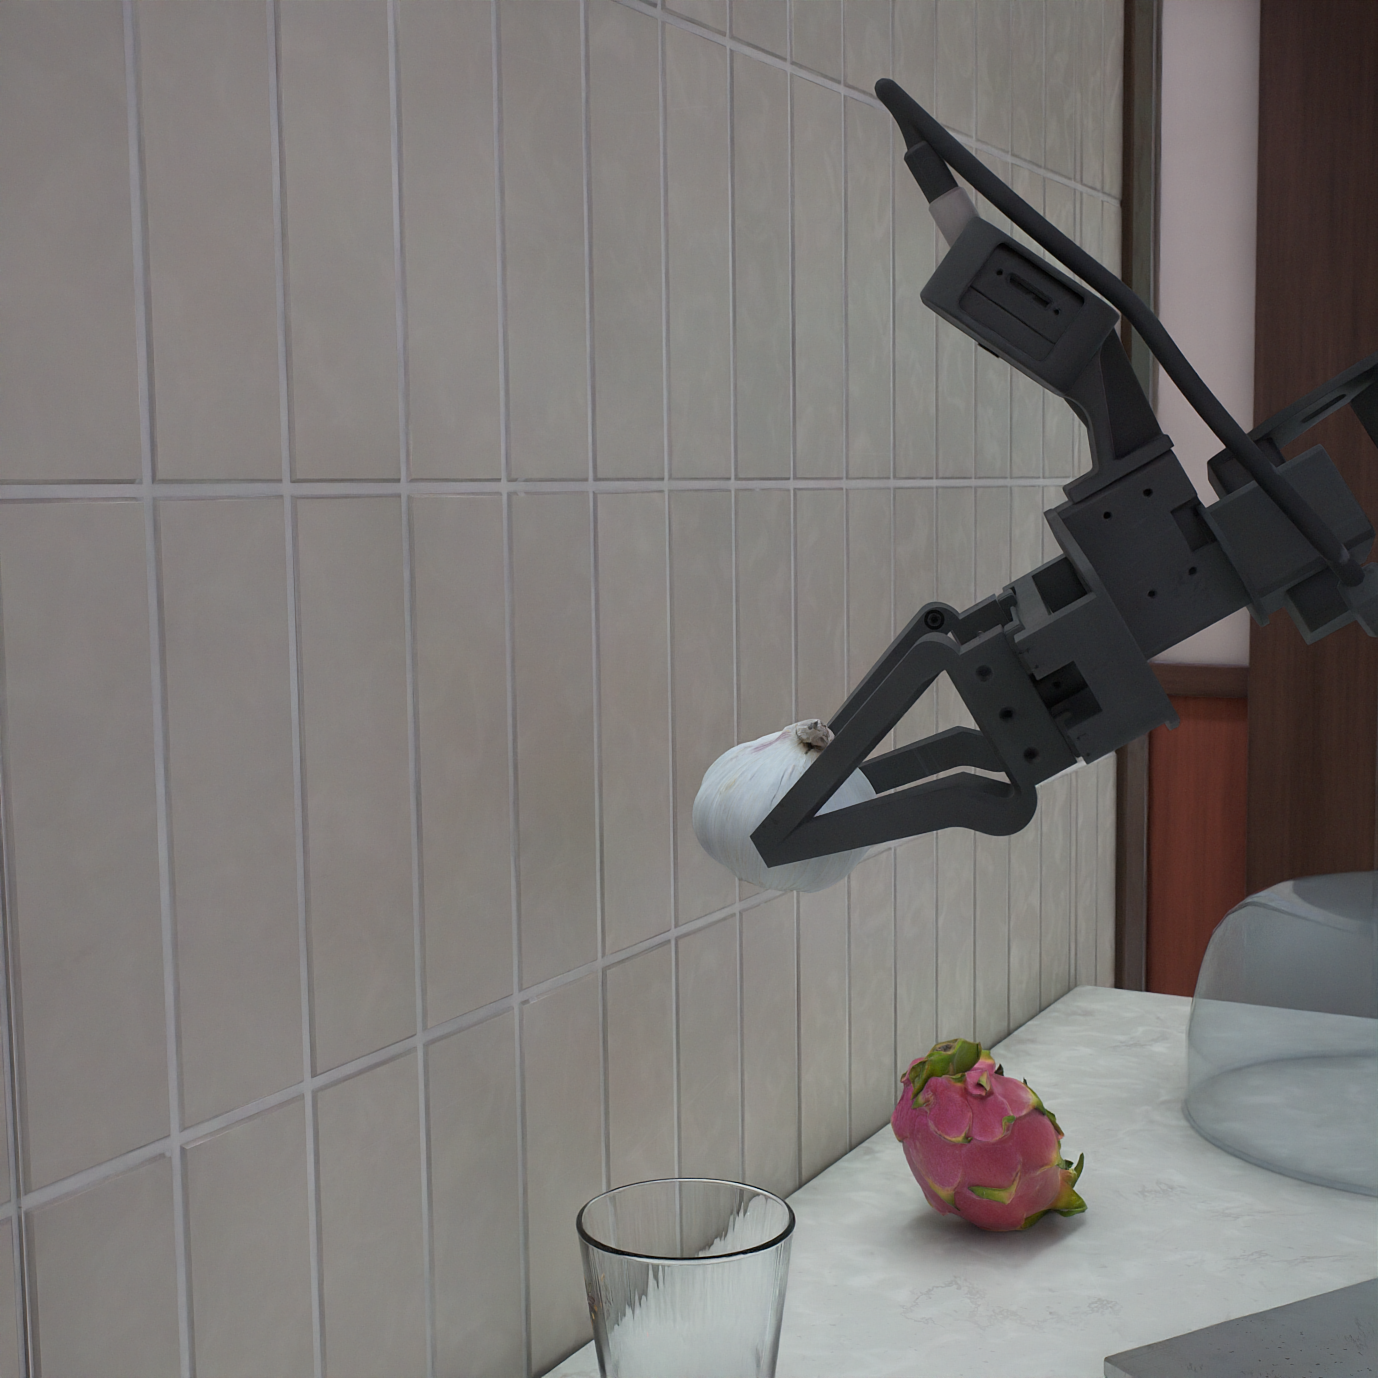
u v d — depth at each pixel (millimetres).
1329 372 2491
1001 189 511
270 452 658
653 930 899
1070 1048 1292
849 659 1079
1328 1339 827
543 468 803
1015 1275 922
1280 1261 935
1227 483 528
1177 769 2672
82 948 593
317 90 671
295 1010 680
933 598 1183
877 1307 888
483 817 776
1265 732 2575
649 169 869
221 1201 651
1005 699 485
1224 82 2552
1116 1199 1018
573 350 820
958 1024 1248
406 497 726
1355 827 2530
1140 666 458
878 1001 1133
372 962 717
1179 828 2679
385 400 711
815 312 1023
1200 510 514
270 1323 675
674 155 888
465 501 756
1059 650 460
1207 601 513
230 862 648
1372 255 2451
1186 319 2607
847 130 1049
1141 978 1587
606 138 836
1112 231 1468
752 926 987
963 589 1226
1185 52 2573
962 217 514
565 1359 846
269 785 664
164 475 615
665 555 895
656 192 875
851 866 538
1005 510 1287
